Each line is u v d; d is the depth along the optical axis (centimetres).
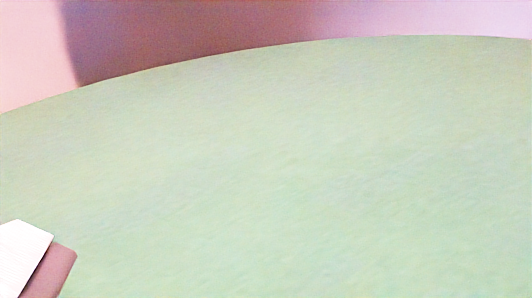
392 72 10.7
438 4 13.3
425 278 6.8
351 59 11.3
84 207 8.9
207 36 12.7
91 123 10.9
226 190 8.7
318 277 7.0
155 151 9.8
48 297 6.1
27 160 10.2
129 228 8.3
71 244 8.2
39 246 6.6
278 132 9.7
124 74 12.6
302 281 7.0
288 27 12.9
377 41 11.7
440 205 7.7
